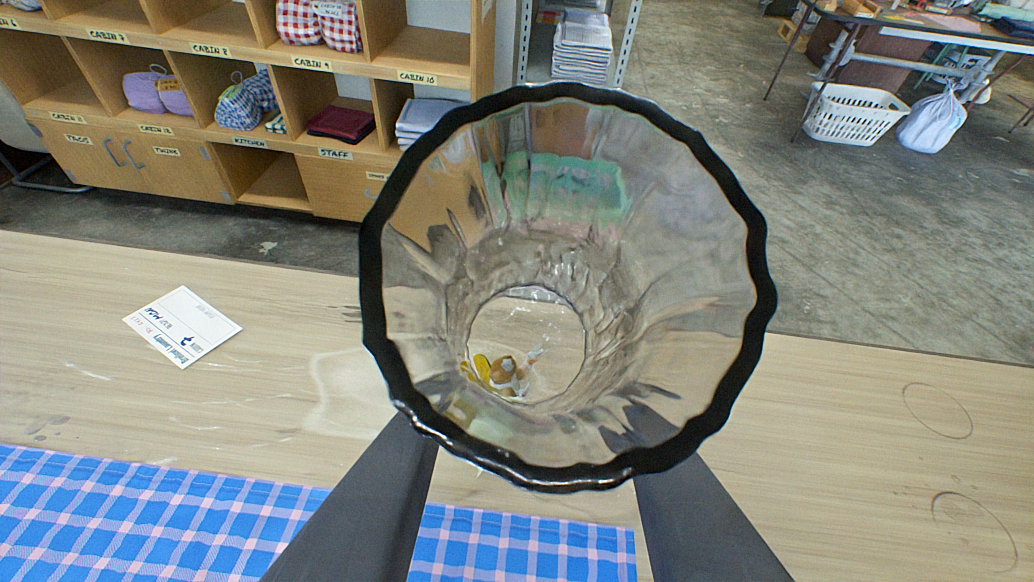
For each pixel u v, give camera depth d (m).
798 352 0.486
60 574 0.291
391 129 1.652
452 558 0.318
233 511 0.326
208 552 0.307
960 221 2.485
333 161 1.642
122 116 1.628
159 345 0.416
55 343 0.409
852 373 0.473
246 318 0.448
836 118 3.199
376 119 1.528
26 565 0.293
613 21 4.559
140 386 0.388
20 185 1.914
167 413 0.373
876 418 0.436
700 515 0.103
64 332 0.417
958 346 1.810
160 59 1.777
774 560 0.094
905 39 3.531
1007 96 4.086
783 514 0.364
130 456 0.347
